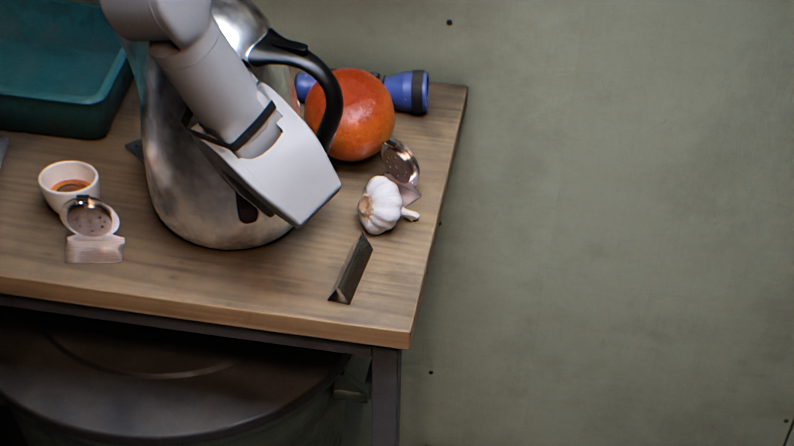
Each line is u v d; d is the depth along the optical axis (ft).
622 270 5.663
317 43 5.031
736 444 6.420
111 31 4.975
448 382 6.379
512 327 6.024
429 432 6.695
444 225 5.615
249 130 3.523
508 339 6.088
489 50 4.940
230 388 4.587
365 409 6.629
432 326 6.097
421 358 6.276
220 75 3.394
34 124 4.574
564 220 5.499
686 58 4.852
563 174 5.319
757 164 5.157
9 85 4.822
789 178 5.187
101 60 5.002
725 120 5.026
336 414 5.183
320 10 4.924
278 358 4.714
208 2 3.298
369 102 4.378
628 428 6.445
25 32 5.017
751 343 5.887
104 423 4.452
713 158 5.162
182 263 4.139
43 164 4.489
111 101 4.638
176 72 3.359
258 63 3.754
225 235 4.078
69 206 4.046
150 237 4.228
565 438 6.573
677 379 6.130
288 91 3.930
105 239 4.194
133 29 3.263
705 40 4.788
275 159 3.584
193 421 4.480
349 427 6.759
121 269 4.096
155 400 4.521
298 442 4.930
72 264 4.099
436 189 4.533
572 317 5.920
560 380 6.250
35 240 4.176
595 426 6.469
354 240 4.285
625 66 4.910
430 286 5.902
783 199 5.266
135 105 4.807
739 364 5.998
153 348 4.656
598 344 6.028
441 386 6.409
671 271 5.629
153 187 4.086
